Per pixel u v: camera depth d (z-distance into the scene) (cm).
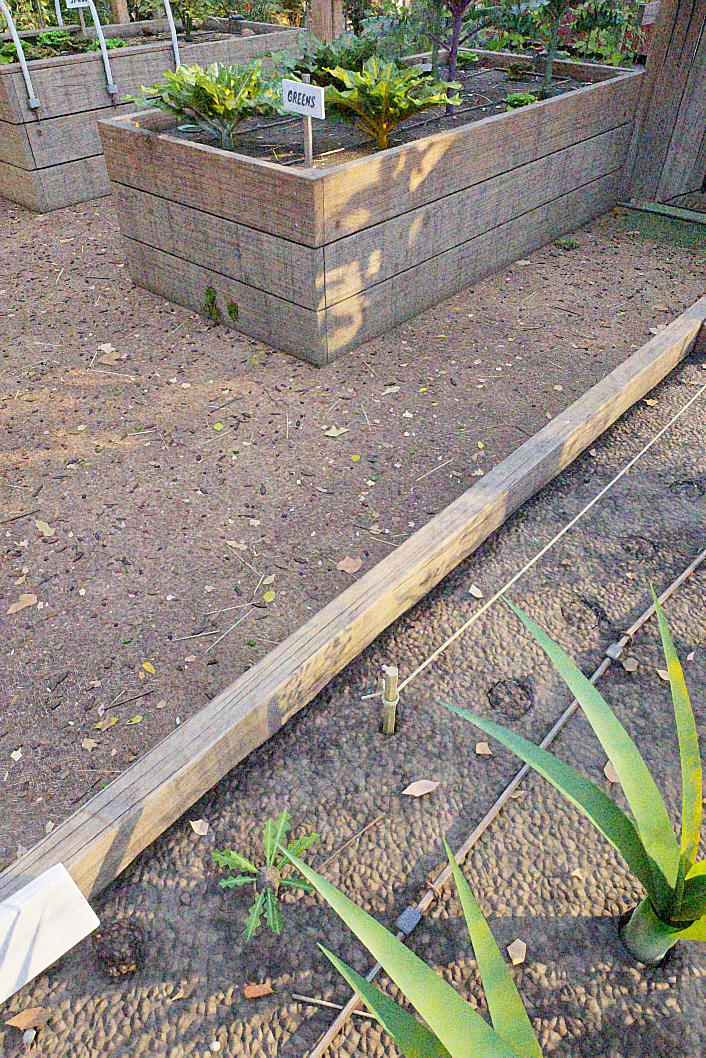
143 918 56.0
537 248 294.1
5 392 211.5
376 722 69.5
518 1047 34.7
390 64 220.5
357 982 33.3
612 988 52.3
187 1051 49.5
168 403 206.6
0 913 33.8
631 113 303.3
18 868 53.2
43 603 148.0
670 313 250.0
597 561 86.3
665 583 83.2
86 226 318.6
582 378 216.5
